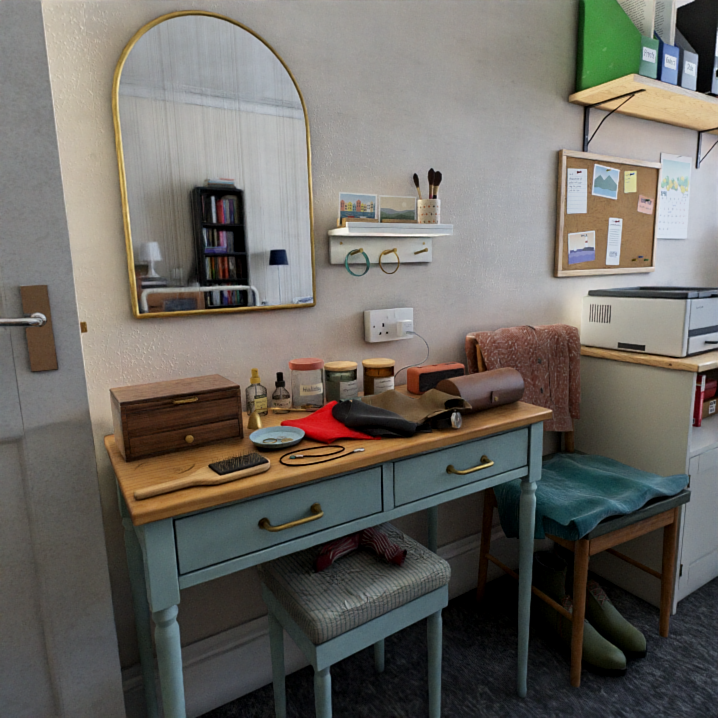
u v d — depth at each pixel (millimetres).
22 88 827
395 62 1349
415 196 1439
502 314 1679
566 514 1258
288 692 1342
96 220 1040
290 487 869
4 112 819
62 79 979
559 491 1391
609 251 1909
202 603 1268
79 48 987
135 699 1189
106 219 1049
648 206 2000
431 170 1351
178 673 811
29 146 841
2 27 804
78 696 997
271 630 1194
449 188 1497
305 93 1233
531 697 1307
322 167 1281
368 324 1387
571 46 1682
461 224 1539
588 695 1309
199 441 984
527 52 1585
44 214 864
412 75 1382
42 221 864
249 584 1328
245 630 1328
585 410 1778
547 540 1930
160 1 1048
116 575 1152
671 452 1541
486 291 1628
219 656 1286
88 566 974
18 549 920
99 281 1057
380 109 1345
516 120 1599
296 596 1038
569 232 1780
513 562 1843
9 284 853
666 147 2033
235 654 1309
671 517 1409
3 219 838
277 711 1235
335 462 892
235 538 830
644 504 1327
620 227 1924
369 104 1326
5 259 846
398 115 1375
